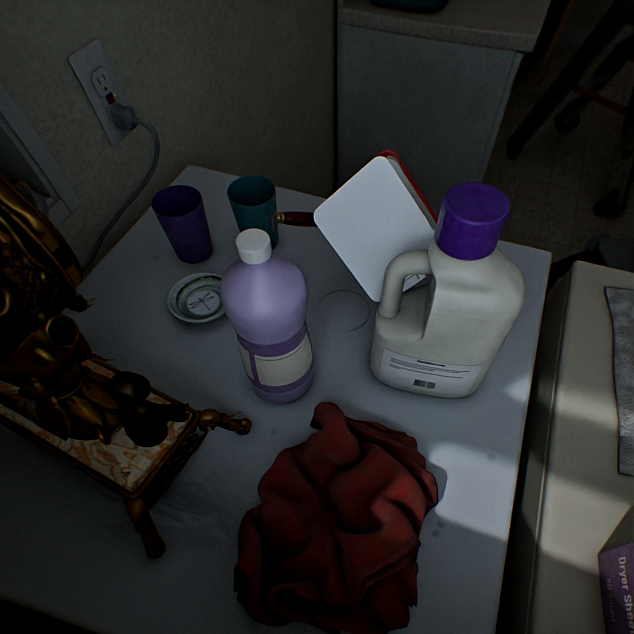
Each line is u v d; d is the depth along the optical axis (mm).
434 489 487
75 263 331
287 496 468
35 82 611
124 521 494
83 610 450
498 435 552
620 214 2270
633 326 642
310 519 466
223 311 626
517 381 594
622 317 651
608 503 514
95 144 708
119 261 708
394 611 410
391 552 413
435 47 1370
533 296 675
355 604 404
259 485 469
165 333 633
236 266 426
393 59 1433
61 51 634
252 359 494
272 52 1125
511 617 515
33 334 327
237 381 591
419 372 534
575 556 483
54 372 376
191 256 691
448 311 436
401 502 470
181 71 842
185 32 829
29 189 604
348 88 1552
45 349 340
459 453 539
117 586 460
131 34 725
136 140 783
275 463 468
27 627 794
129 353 614
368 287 526
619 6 1905
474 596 457
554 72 3014
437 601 454
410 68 1437
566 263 1635
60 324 318
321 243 735
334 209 492
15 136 602
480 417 565
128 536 486
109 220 775
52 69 627
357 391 584
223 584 461
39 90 616
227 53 957
